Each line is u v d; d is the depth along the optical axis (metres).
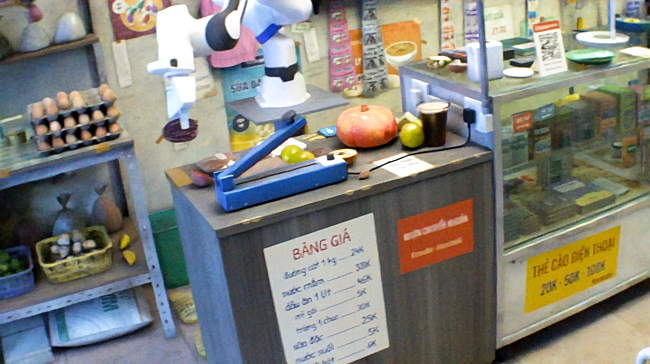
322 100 2.631
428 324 2.119
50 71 2.779
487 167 2.043
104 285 2.543
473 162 2.011
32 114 2.312
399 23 3.385
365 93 3.399
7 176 2.268
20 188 2.856
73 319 2.668
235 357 1.944
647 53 2.262
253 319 1.860
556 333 2.473
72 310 2.693
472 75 2.098
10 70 2.705
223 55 3.026
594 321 2.503
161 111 3.031
